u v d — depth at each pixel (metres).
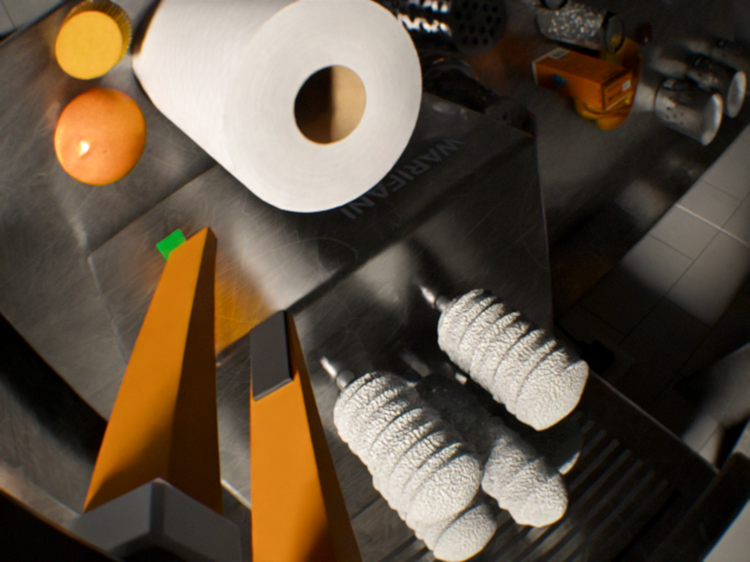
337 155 0.318
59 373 0.521
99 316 0.522
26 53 0.365
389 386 0.361
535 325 0.366
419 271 0.397
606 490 0.451
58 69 0.389
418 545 0.470
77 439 0.540
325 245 0.379
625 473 0.456
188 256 0.158
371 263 0.367
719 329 0.736
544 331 0.358
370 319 0.392
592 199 0.928
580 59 0.667
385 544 0.479
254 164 0.291
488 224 0.416
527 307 0.504
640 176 0.992
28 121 0.394
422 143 0.431
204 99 0.285
